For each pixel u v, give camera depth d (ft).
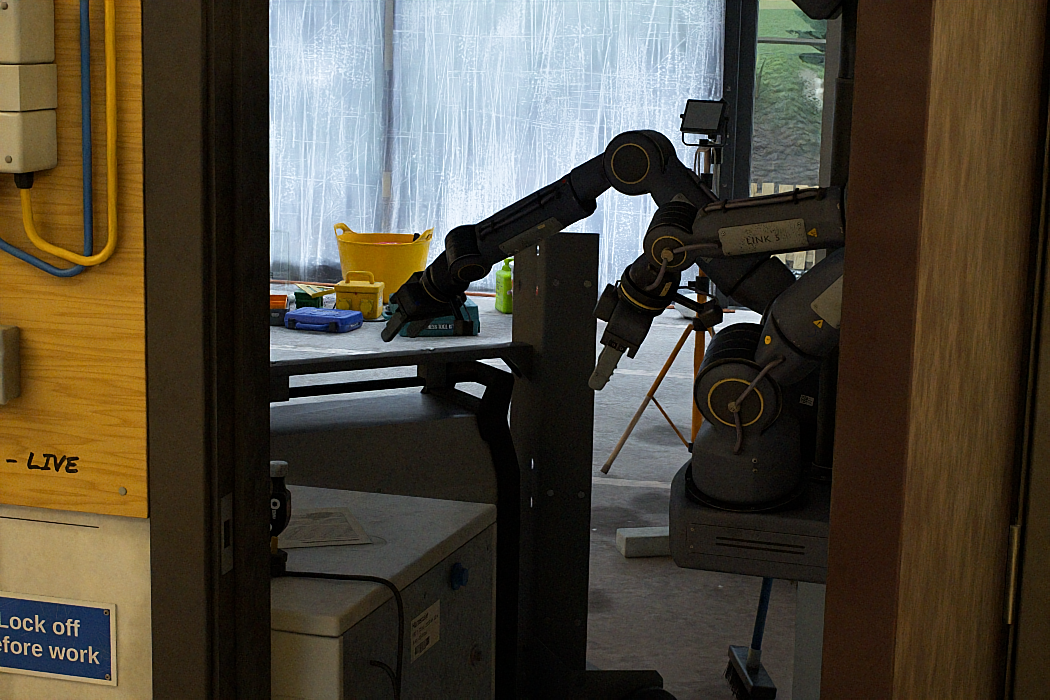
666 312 32.620
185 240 6.572
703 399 7.402
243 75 6.632
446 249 9.298
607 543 18.397
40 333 6.782
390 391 25.390
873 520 3.274
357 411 12.220
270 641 7.362
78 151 6.615
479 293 33.846
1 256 6.770
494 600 9.280
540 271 12.538
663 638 15.646
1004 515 5.754
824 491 7.899
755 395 7.305
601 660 15.080
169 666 6.886
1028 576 5.989
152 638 6.886
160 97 6.503
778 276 8.653
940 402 3.686
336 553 8.304
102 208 6.629
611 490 20.432
